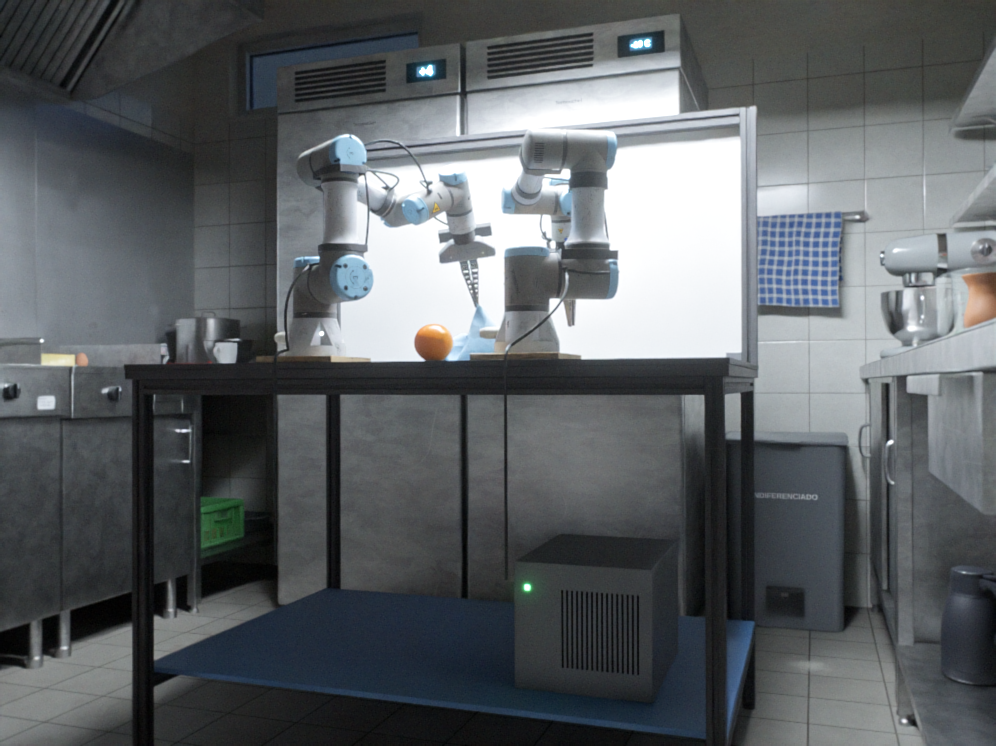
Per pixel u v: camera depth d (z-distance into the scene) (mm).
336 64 3267
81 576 2846
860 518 3432
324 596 2647
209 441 4388
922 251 2485
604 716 1687
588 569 1797
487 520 3067
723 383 1571
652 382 1610
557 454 2988
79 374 2797
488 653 2083
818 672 2660
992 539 2240
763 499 3147
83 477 2856
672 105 2870
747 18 3574
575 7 3802
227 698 2457
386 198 1971
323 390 1824
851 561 3441
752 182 2364
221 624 3214
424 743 2145
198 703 2420
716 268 2432
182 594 3675
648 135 2491
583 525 2959
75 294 3705
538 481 3009
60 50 3427
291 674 1938
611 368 1623
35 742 2160
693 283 2451
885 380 2557
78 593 2834
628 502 2911
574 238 1764
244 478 4322
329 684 1872
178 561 3280
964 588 1962
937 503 2281
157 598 3608
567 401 2978
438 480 3126
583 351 2549
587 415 2956
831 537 3076
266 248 4288
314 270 1846
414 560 3154
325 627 2310
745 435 2366
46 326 3564
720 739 1569
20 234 3450
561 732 2210
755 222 2361
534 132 1736
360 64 3232
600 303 2534
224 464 4359
